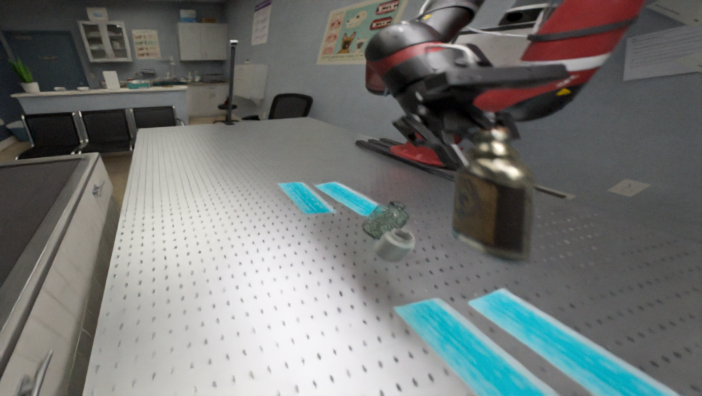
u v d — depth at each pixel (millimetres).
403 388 269
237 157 948
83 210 617
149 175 808
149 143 1144
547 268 418
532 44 471
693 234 1022
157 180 771
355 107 1806
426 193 662
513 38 586
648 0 1020
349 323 337
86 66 4005
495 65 624
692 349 299
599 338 312
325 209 599
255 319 345
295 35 2318
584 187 1264
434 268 423
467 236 256
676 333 316
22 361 298
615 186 1174
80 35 3713
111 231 904
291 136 1204
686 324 326
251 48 3253
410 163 837
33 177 723
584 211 570
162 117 2406
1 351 267
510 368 283
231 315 351
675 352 296
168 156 974
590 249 457
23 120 2102
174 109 2409
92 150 2020
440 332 321
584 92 1211
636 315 339
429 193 661
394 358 300
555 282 391
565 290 378
